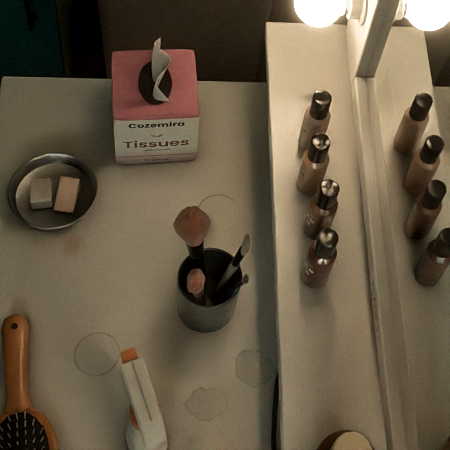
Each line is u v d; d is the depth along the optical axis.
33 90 1.426
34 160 1.342
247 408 1.225
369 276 1.186
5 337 1.208
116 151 1.350
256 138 1.446
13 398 1.170
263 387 1.243
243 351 1.264
